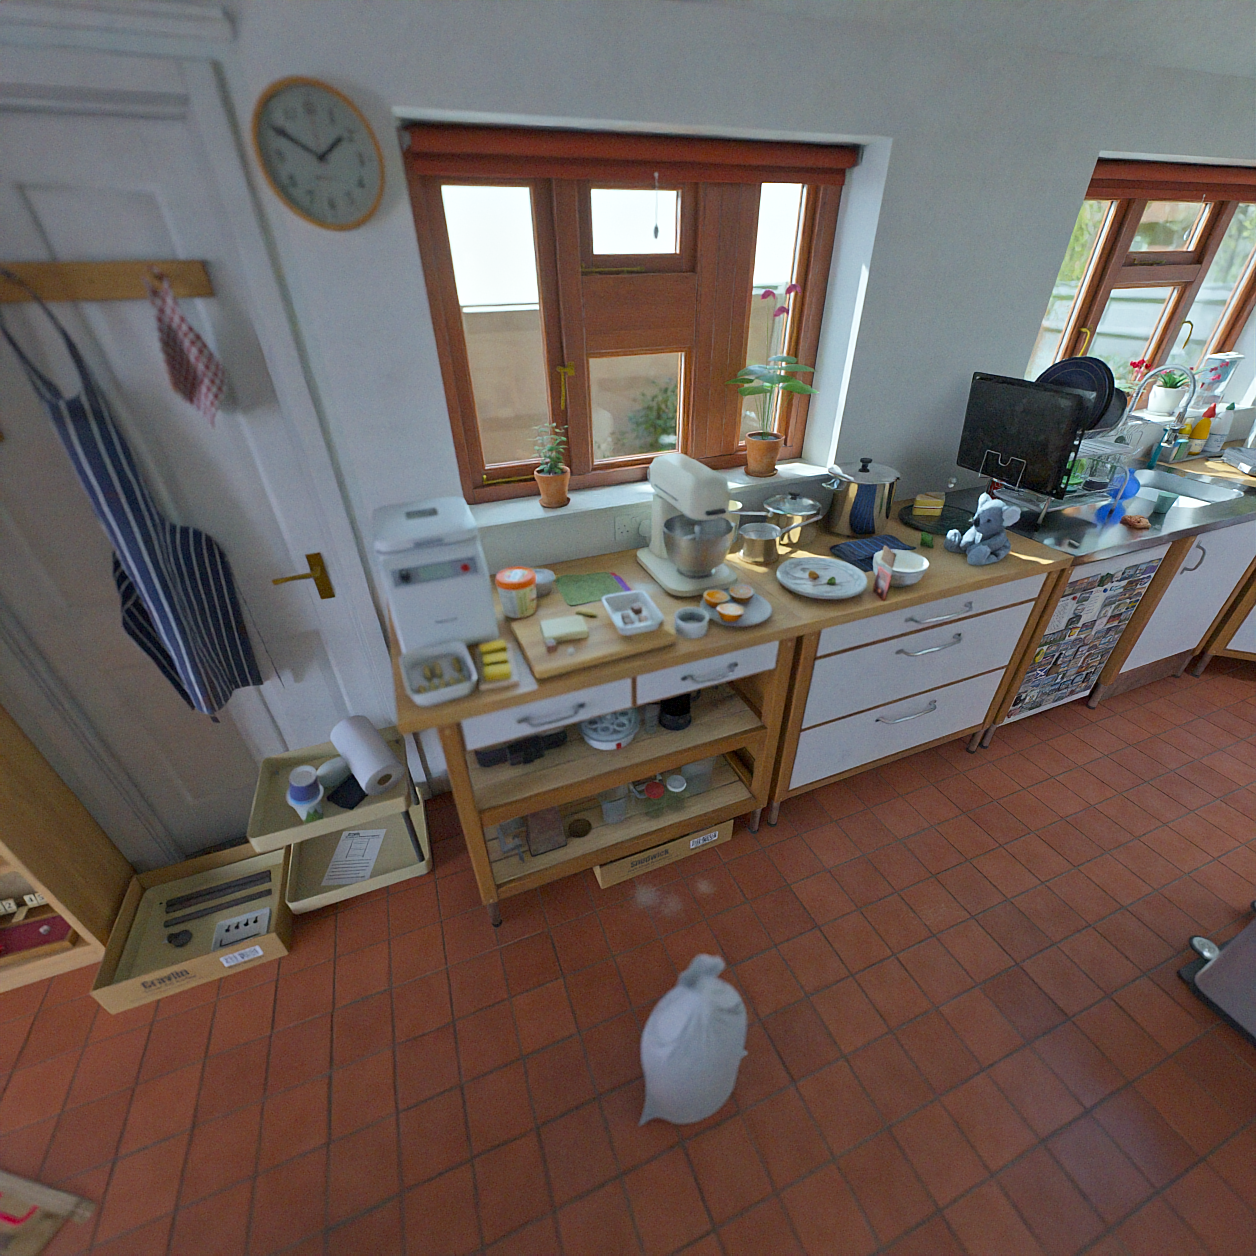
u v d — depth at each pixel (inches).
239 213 47.38
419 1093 56.18
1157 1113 53.84
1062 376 78.14
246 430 57.15
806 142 65.27
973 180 69.72
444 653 56.44
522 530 71.31
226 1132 53.89
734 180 64.77
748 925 69.88
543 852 70.09
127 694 66.00
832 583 67.26
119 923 67.02
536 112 51.44
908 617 68.64
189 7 40.85
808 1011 61.72
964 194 70.21
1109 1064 57.18
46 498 54.08
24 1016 62.78
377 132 48.31
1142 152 76.38
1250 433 111.84
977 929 68.94
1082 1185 49.76
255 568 64.00
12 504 53.50
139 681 65.54
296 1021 61.79
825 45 56.96
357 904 73.12
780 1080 56.54
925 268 73.34
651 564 71.04
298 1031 60.97
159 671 62.45
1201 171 86.31
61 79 40.62
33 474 52.85
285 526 62.76
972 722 88.03
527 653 55.42
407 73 47.18
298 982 65.19
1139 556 83.06
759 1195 49.59
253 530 61.94
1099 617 87.19
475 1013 62.22
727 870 76.38
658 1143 52.65
